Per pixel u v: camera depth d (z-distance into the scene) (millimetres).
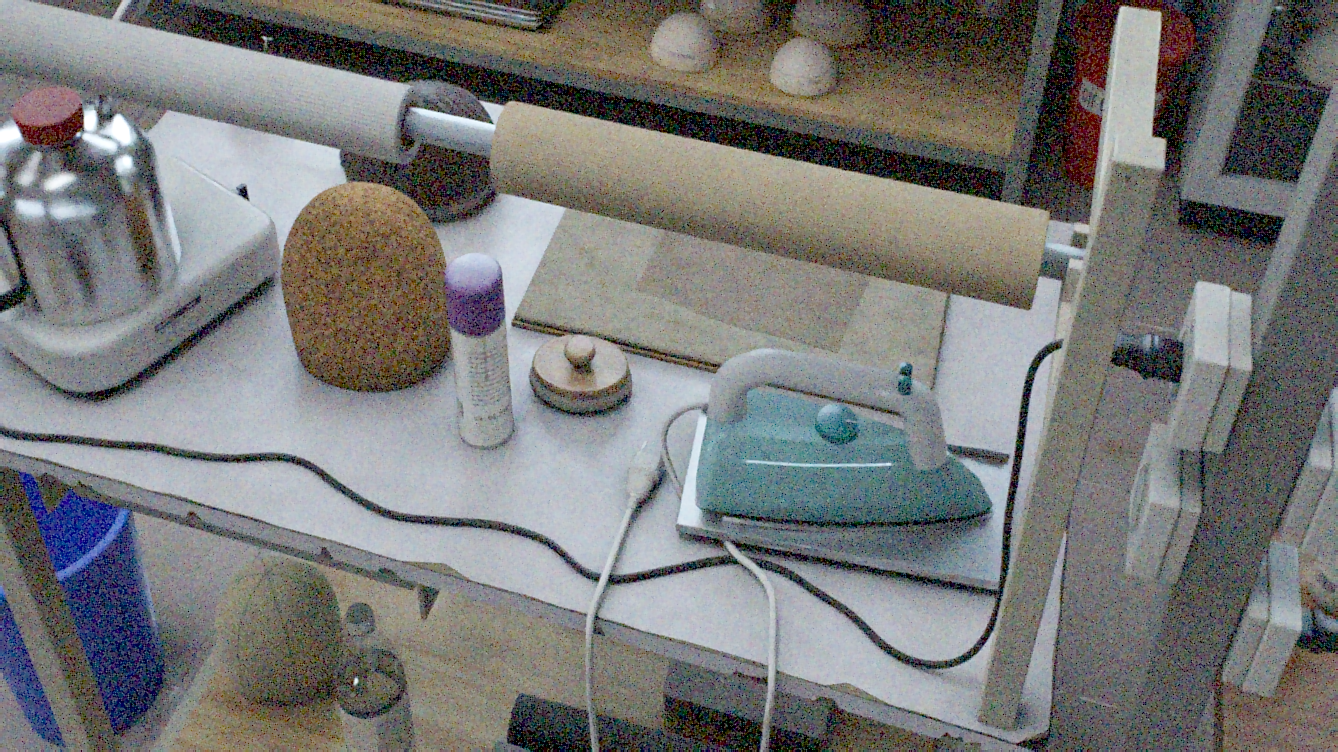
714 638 1249
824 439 1286
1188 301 2873
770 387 1464
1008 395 1457
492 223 1648
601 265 1575
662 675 2040
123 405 1445
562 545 1320
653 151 1151
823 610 1271
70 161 1364
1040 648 1245
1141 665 1138
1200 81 2968
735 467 1290
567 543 1322
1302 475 957
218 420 1431
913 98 3045
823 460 1281
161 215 1441
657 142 1156
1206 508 1006
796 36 3197
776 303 1532
